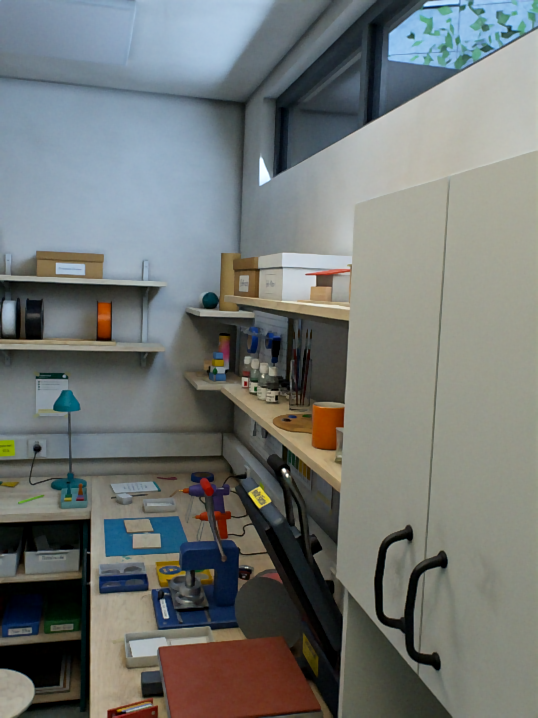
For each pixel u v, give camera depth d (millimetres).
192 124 3445
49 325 3378
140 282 3225
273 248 2893
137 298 3466
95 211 3376
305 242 2460
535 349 683
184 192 3469
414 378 937
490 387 759
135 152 3393
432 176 1546
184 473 3602
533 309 687
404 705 1263
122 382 3490
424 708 1274
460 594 813
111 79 3180
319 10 2298
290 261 1823
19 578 2954
